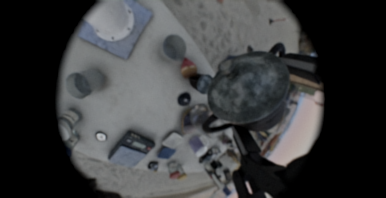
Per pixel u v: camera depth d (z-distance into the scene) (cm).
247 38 138.2
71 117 17.2
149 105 33.4
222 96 7.5
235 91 6.4
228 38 120.4
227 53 130.3
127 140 30.2
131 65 25.5
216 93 8.6
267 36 166.4
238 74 6.3
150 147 37.0
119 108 28.4
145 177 156.5
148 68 28.4
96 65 20.3
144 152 36.6
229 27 113.5
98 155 29.4
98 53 19.5
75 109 20.3
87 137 25.0
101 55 20.1
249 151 6.8
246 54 8.0
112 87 25.0
